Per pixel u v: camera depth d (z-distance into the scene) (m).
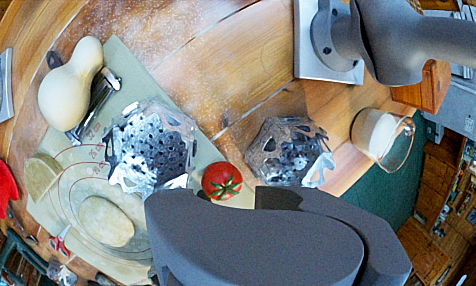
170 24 0.188
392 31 0.111
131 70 0.196
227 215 0.058
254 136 0.273
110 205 0.237
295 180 0.302
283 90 0.258
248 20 0.210
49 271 0.211
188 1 0.181
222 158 0.273
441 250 1.900
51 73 0.105
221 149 0.268
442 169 1.761
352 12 0.145
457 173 1.404
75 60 0.129
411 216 3.322
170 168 0.249
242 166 0.287
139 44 0.187
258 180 0.282
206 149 0.261
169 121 0.218
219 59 0.222
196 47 0.209
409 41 0.101
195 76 0.223
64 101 0.119
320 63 0.237
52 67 0.145
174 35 0.196
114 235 0.233
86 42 0.131
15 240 0.166
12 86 0.115
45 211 0.213
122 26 0.170
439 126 1.656
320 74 0.243
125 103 0.209
